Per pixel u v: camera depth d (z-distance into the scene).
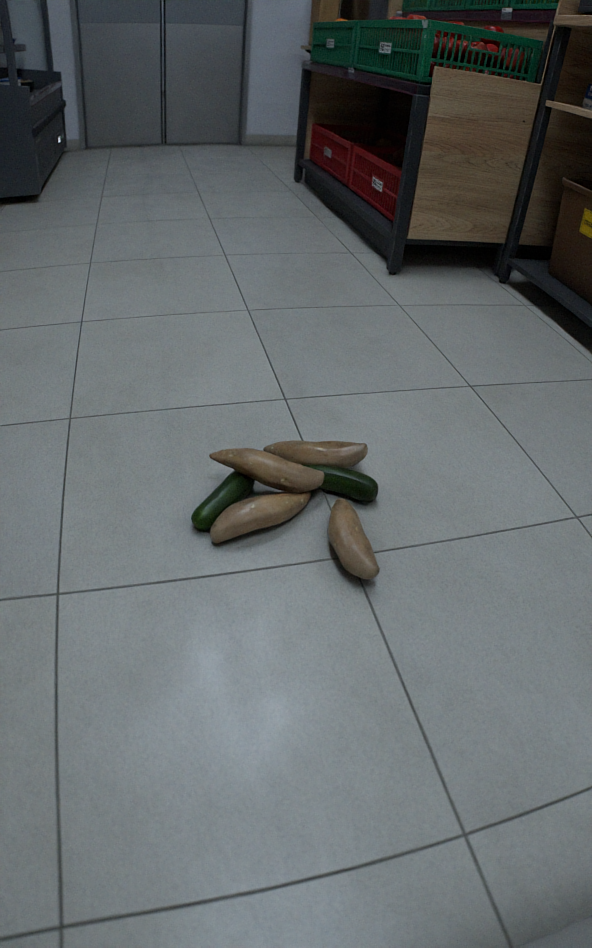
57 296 1.580
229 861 0.550
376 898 0.528
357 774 0.641
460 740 0.680
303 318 1.552
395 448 1.137
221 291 1.657
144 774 0.619
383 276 1.848
